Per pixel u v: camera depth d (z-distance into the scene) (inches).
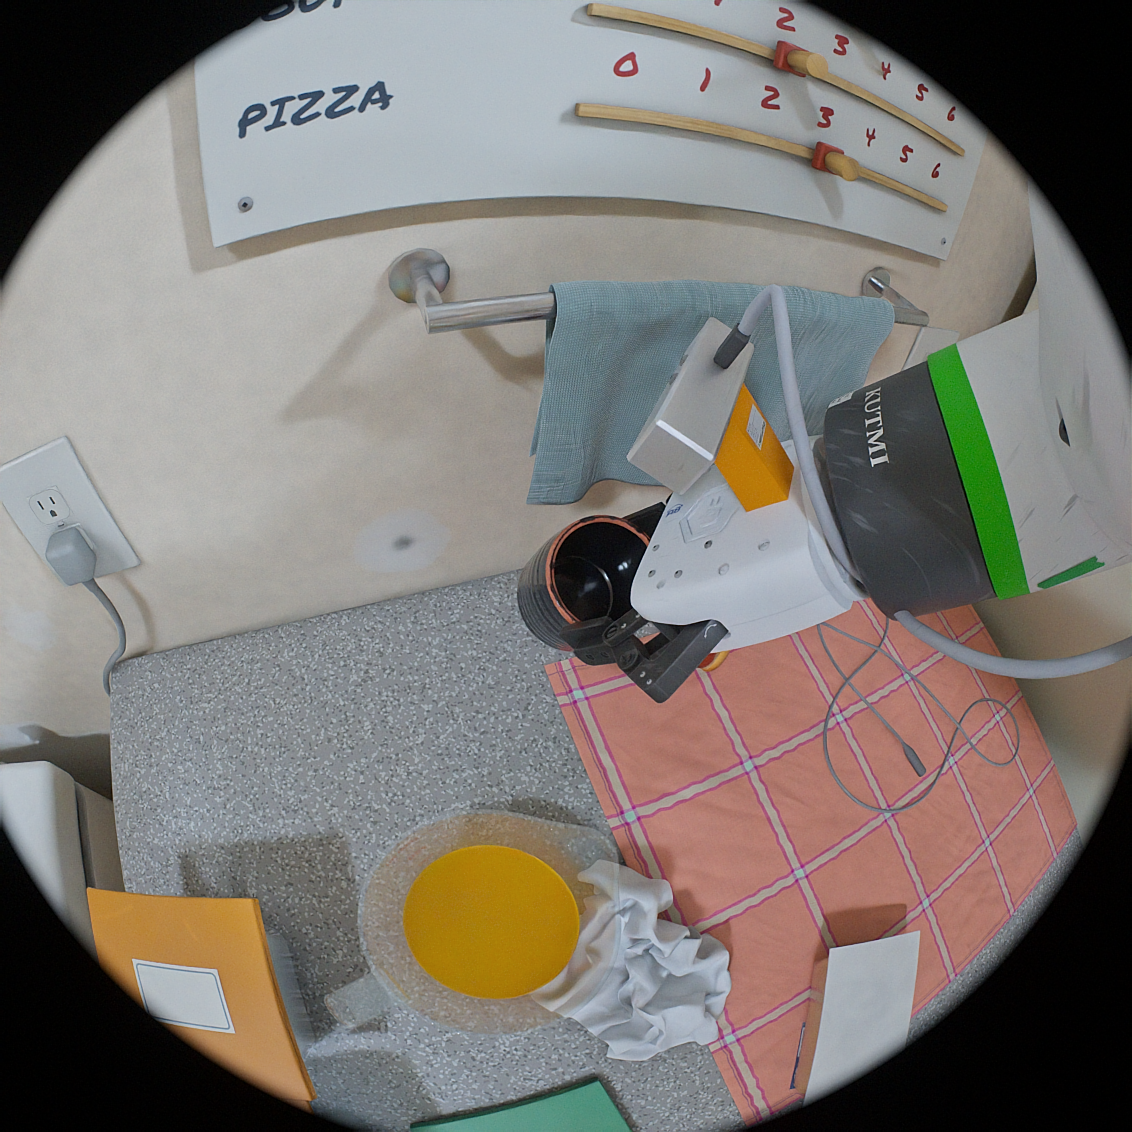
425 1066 9.27
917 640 19.17
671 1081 9.25
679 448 7.22
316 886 12.41
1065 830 13.05
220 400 10.86
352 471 14.20
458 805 14.56
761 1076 9.05
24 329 6.65
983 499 5.25
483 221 10.00
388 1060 9.23
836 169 9.16
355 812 14.02
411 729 15.86
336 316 10.56
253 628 17.72
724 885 13.38
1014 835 13.44
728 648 9.82
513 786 15.08
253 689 15.92
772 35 6.75
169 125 5.46
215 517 13.40
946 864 13.18
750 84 7.92
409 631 17.93
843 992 9.63
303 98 6.08
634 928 11.29
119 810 12.27
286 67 5.42
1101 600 14.05
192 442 11.33
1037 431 4.45
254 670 16.34
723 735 16.46
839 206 11.18
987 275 15.31
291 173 7.24
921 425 5.96
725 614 9.07
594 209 10.50
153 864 11.51
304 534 15.29
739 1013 10.66
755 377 12.63
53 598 12.45
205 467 12.05
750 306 7.30
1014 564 5.28
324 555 16.30
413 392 12.98
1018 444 4.70
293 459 13.10
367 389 12.40
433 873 11.23
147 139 5.42
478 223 10.01
